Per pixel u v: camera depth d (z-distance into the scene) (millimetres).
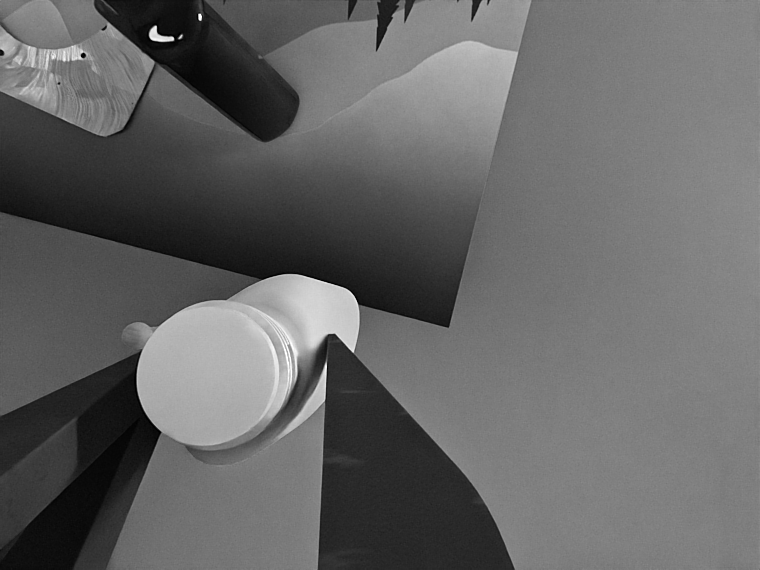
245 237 356
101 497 97
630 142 321
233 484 352
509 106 333
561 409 322
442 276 335
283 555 346
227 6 363
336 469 72
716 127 314
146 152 369
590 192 324
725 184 313
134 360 108
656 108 320
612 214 322
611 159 323
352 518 63
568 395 322
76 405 92
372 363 341
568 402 322
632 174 321
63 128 379
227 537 352
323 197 349
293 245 351
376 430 80
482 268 332
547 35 331
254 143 357
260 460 350
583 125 326
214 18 241
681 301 314
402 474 70
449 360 334
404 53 344
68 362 373
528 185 330
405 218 340
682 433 312
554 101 329
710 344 311
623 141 322
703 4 318
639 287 318
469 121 336
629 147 321
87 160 376
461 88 337
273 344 91
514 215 330
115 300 369
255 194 356
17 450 79
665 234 317
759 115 311
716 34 316
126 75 370
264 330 91
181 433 86
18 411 90
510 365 328
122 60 371
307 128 352
